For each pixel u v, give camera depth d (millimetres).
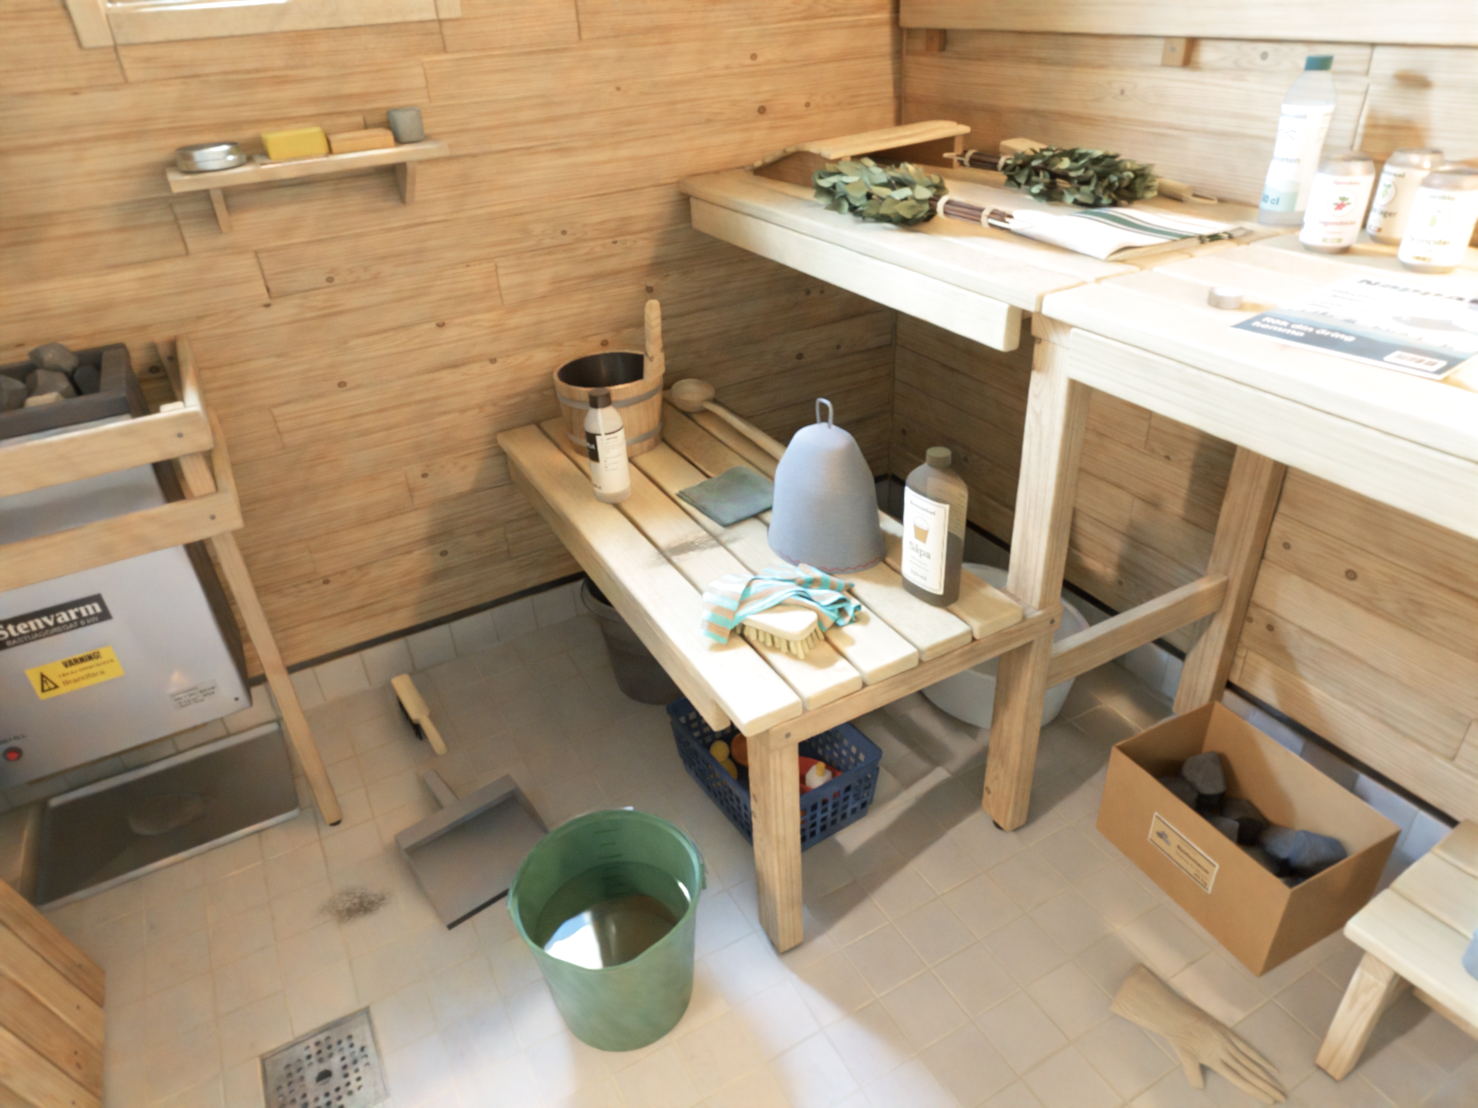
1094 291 1190
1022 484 1380
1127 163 1496
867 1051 1389
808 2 1961
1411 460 863
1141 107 1643
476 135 1768
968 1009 1435
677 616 1425
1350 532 1542
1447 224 1135
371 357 1853
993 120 1946
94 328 1614
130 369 1553
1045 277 1251
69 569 1374
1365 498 1504
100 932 1642
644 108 1895
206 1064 1428
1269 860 1555
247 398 1778
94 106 1485
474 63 1714
